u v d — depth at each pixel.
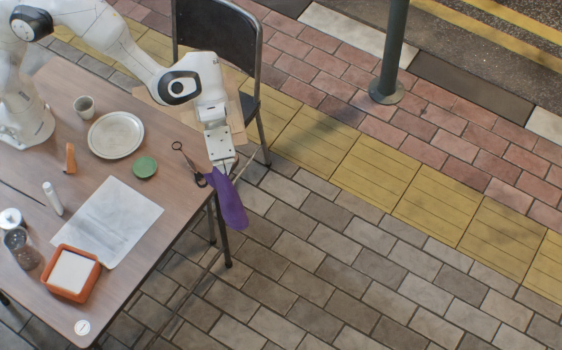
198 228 2.928
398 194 2.996
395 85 3.251
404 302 2.736
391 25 2.900
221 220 2.508
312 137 3.164
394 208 2.975
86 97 2.277
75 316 1.928
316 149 3.125
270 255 2.856
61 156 2.217
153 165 2.181
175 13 2.585
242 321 2.709
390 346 2.643
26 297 1.959
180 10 2.568
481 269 2.803
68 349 2.650
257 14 3.576
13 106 2.095
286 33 3.503
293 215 2.954
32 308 1.941
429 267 2.813
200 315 2.723
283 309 2.731
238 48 2.560
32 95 2.116
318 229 2.916
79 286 1.922
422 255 2.843
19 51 1.984
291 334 2.675
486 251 2.848
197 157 2.206
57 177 2.175
